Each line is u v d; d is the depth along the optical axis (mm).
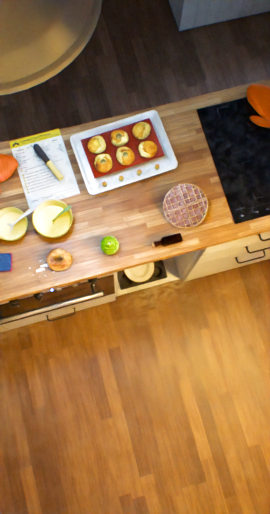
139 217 1870
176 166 1888
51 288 1810
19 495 2447
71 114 3001
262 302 2725
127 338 2656
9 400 2562
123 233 1852
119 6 3211
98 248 1834
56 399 2568
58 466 2485
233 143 1955
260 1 3105
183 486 2474
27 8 710
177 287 2736
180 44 3146
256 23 3201
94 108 3016
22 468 2479
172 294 2725
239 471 2497
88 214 1868
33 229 1848
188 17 3067
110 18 3185
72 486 2463
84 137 1939
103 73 3080
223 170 1924
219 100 2008
